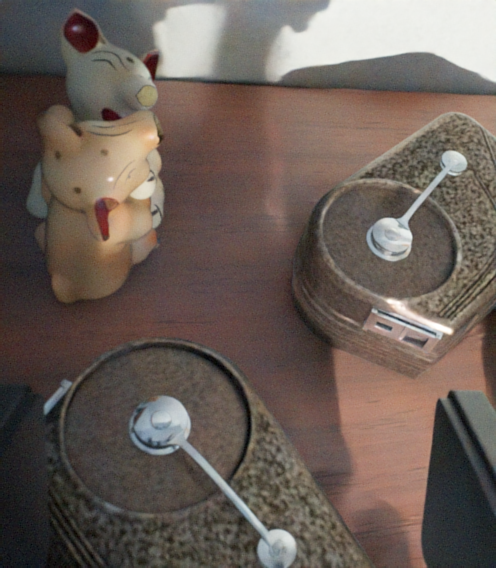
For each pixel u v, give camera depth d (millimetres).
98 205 220
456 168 275
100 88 226
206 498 192
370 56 340
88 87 226
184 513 186
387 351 257
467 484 108
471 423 115
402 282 247
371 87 357
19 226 263
